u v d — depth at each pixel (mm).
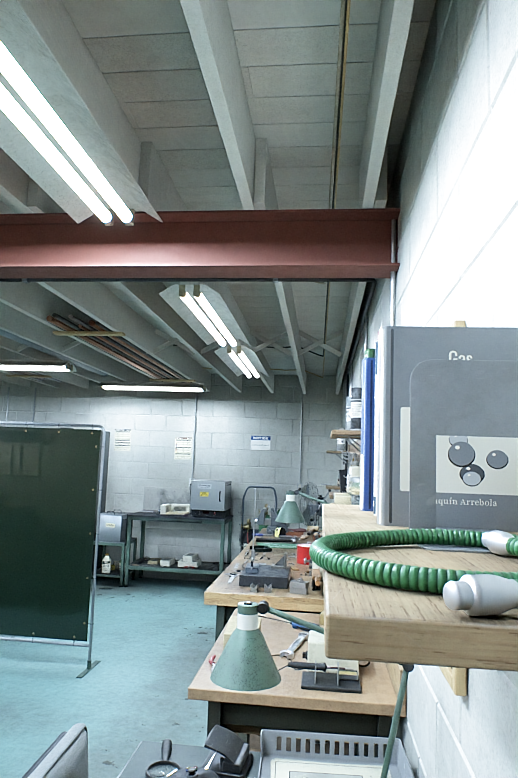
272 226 2036
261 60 1574
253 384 7264
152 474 7267
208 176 2237
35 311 3648
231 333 3803
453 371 532
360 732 1597
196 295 2761
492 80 861
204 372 6930
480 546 454
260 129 1906
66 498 4136
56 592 4061
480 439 619
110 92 1716
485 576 251
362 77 1628
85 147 1566
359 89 1681
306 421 7134
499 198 817
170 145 2024
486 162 887
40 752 2829
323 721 1612
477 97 948
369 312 3164
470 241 978
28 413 7548
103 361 5865
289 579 2830
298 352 4692
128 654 4310
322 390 7159
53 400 7532
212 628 5067
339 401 7119
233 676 1064
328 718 1611
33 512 4150
